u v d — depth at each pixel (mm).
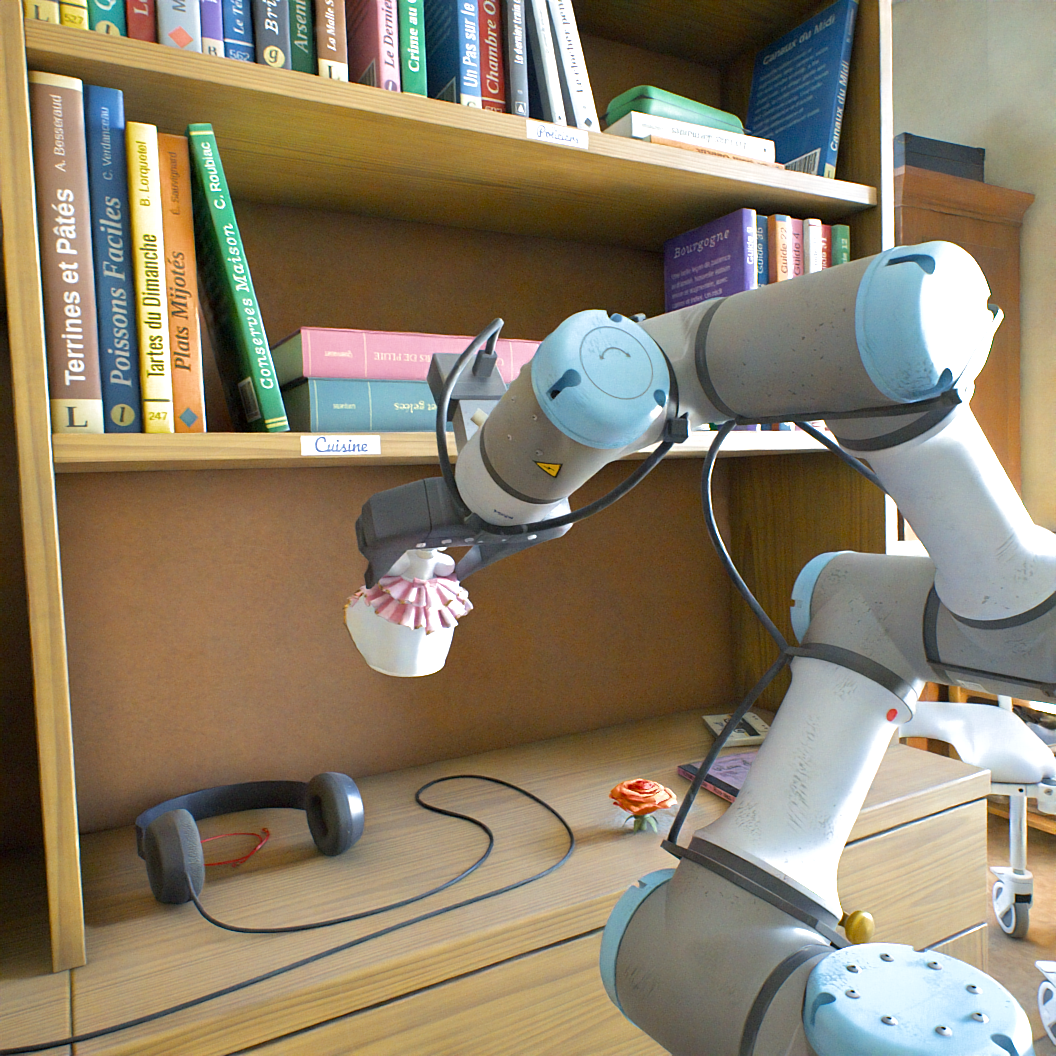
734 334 396
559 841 724
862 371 347
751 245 842
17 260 527
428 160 739
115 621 782
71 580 763
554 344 377
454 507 513
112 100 576
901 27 3070
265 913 618
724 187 835
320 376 641
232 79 590
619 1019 643
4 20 519
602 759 932
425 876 668
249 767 844
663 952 453
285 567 855
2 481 735
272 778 856
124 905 638
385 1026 551
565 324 381
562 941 620
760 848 461
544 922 606
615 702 1057
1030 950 1930
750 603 535
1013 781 1565
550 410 384
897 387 344
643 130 794
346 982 536
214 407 817
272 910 623
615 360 383
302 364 645
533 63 743
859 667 493
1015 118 2733
